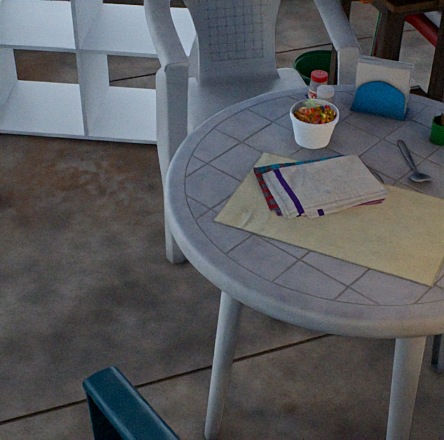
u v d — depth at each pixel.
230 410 2.215
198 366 2.328
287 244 1.636
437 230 1.670
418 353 1.717
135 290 2.552
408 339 1.692
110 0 4.056
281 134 1.924
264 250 1.622
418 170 1.824
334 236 1.653
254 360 2.347
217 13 2.617
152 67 3.571
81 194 2.906
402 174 1.813
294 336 2.417
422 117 1.984
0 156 3.071
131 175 2.991
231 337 1.911
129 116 3.243
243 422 2.186
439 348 2.301
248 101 2.029
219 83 2.669
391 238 1.651
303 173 1.780
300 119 1.856
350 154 1.867
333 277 1.568
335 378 2.300
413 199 1.745
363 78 1.952
